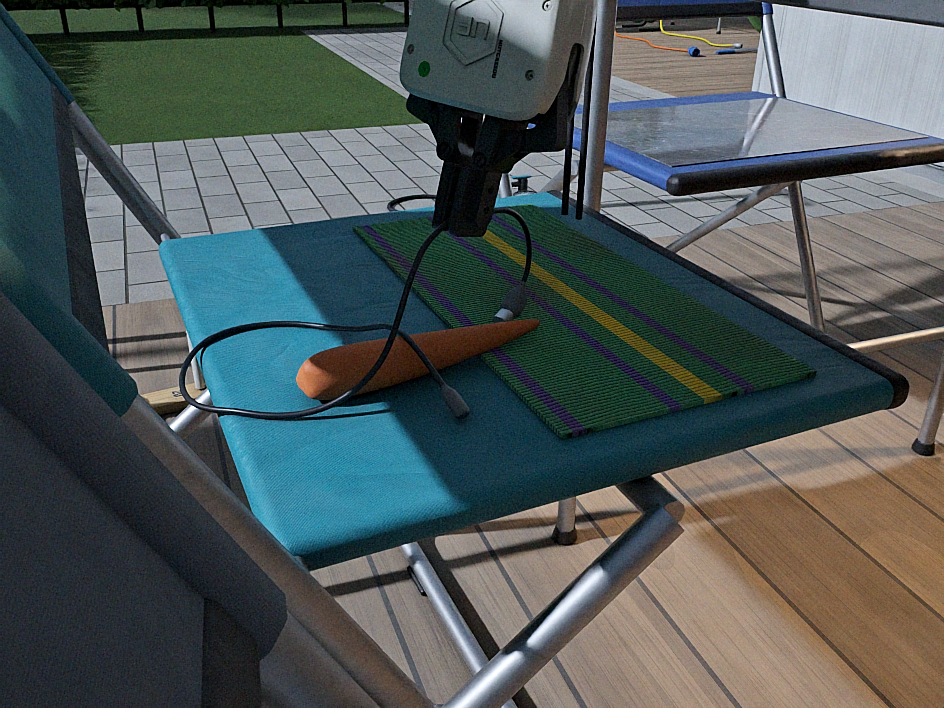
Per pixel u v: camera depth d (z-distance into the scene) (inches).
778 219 87.50
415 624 37.04
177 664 5.91
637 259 28.38
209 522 7.08
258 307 24.61
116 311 65.71
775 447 49.74
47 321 9.96
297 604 13.30
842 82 118.57
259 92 146.57
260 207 89.30
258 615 7.23
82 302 12.33
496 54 17.75
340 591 38.80
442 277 26.43
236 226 83.81
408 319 23.98
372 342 20.05
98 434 6.21
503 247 28.88
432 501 16.58
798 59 125.78
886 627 37.17
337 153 109.78
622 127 45.87
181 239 29.66
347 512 16.22
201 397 33.53
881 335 63.30
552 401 19.74
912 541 42.33
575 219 32.06
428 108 20.00
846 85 117.98
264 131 120.42
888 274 74.22
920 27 105.49
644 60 183.93
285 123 125.15
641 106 51.36
